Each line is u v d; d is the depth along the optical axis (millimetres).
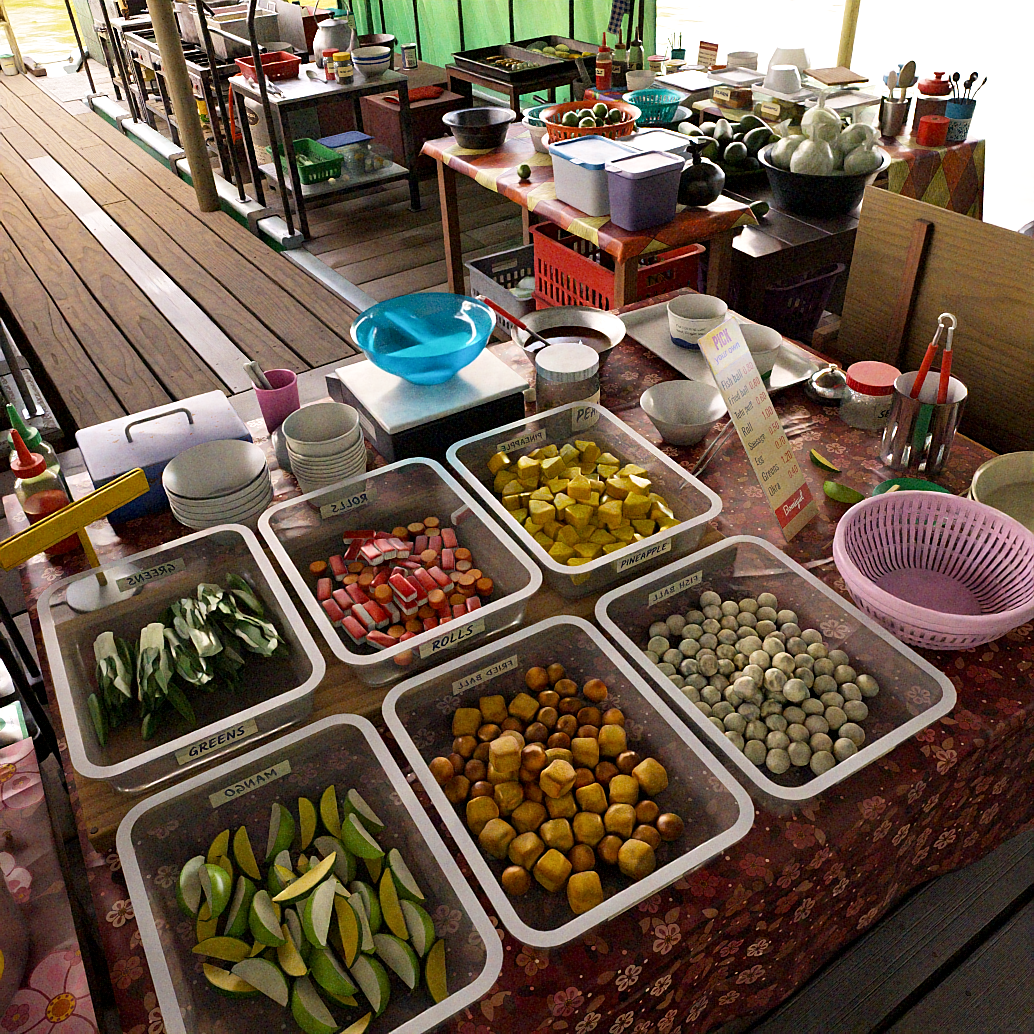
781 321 2645
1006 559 1227
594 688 1120
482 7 5072
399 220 3801
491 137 2640
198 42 4344
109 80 6099
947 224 1903
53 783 1644
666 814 988
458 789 1025
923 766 1055
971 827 1193
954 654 1188
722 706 1100
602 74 3698
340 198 4049
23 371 2777
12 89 6018
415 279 3322
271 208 3985
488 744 1070
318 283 3345
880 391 1557
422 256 3485
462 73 4134
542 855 963
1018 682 1147
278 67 3573
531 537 1254
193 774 1053
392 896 933
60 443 2545
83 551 1435
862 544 1285
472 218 3784
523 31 4851
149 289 3357
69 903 966
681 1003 990
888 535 1293
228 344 2978
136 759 986
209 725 1019
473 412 1553
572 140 2261
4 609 1660
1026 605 1096
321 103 3443
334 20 3666
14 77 6308
